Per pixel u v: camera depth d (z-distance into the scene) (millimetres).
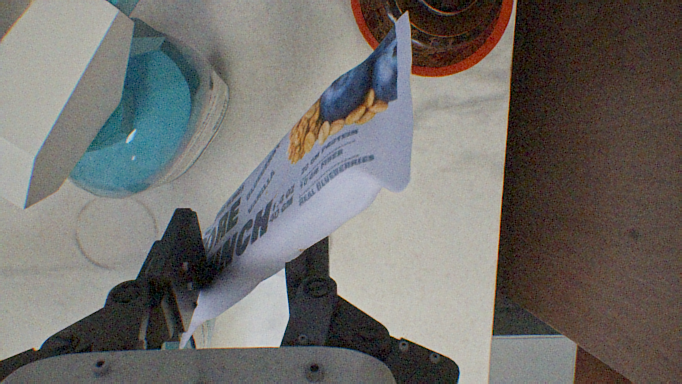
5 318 387
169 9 377
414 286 430
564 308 426
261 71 392
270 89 394
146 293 152
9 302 386
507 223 533
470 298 438
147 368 119
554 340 835
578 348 1497
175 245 170
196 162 393
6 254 382
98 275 393
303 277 159
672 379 310
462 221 429
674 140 313
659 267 322
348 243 417
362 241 419
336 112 144
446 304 436
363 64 147
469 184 426
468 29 330
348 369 119
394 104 130
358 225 417
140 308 147
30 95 138
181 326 171
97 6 139
